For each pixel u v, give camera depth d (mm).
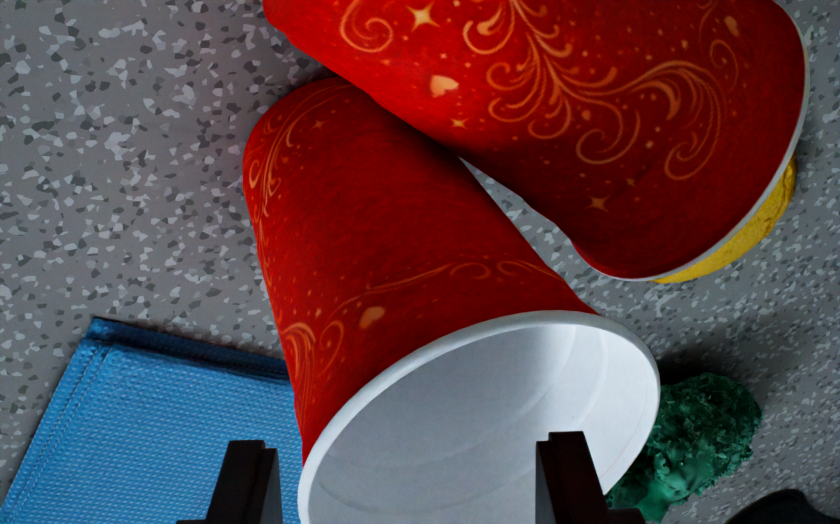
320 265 258
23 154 293
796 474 527
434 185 268
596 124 260
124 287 330
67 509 373
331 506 260
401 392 301
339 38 244
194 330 350
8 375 337
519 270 245
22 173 296
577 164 267
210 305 345
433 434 293
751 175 272
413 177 269
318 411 236
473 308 229
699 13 270
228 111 304
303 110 296
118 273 326
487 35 245
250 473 172
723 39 270
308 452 236
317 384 242
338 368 236
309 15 241
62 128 291
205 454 378
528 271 247
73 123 292
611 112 259
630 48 257
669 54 261
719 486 511
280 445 387
